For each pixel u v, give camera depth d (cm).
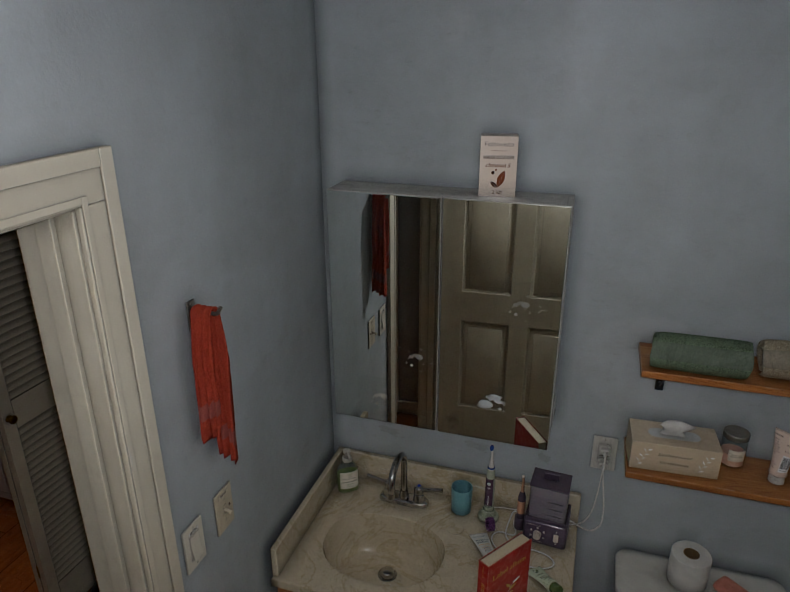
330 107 179.0
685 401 176.4
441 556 192.3
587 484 195.3
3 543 307.2
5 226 85.9
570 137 161.7
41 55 90.2
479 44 160.8
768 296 160.1
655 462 169.6
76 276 102.9
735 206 155.3
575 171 164.2
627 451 176.8
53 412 249.5
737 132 149.6
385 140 177.3
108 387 110.6
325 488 206.7
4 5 83.8
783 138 147.0
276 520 182.8
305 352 189.6
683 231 161.1
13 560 297.0
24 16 86.8
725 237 158.4
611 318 174.8
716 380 154.2
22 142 88.8
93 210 101.3
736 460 169.6
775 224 153.9
